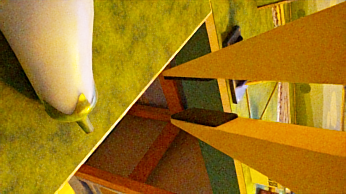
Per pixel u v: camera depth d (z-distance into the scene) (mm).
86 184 1617
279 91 1050
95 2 366
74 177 1545
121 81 419
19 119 306
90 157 1618
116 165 1534
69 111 300
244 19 738
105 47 388
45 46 251
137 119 1755
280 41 110
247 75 126
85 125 332
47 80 275
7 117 295
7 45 287
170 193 1253
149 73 467
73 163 368
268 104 963
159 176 1424
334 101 1186
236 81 713
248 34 769
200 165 1417
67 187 468
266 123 145
